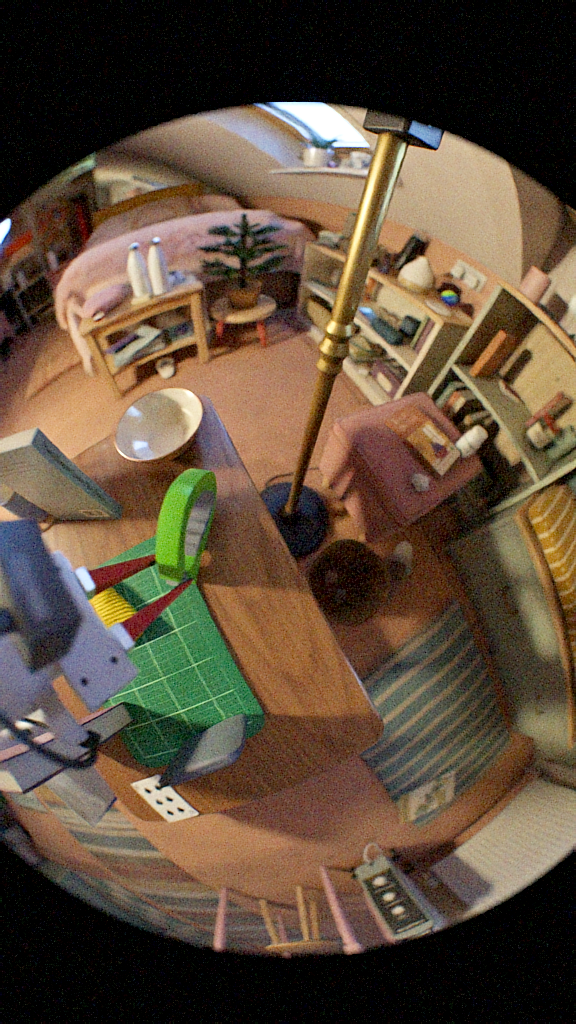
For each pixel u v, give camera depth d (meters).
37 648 0.066
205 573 0.332
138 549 0.327
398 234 0.594
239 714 0.273
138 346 0.925
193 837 0.482
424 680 0.784
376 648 0.815
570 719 0.373
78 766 0.059
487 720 0.732
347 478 0.728
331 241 0.722
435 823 0.551
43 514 0.306
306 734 0.281
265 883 0.386
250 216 0.670
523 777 0.596
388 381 1.030
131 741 0.242
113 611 0.282
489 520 0.765
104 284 0.626
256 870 0.430
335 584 0.860
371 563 0.695
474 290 0.543
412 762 0.675
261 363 1.151
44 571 0.085
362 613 0.660
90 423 0.963
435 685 0.780
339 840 0.534
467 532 0.860
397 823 0.567
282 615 0.327
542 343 0.467
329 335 0.257
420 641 0.823
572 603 0.431
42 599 0.076
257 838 0.521
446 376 0.728
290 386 1.114
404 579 0.897
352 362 1.118
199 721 0.269
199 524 0.320
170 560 0.240
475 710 0.749
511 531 0.602
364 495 0.691
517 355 0.598
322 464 0.824
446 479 0.621
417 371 0.806
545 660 0.537
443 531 0.974
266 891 0.352
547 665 0.526
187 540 0.305
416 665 0.798
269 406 1.064
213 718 0.273
